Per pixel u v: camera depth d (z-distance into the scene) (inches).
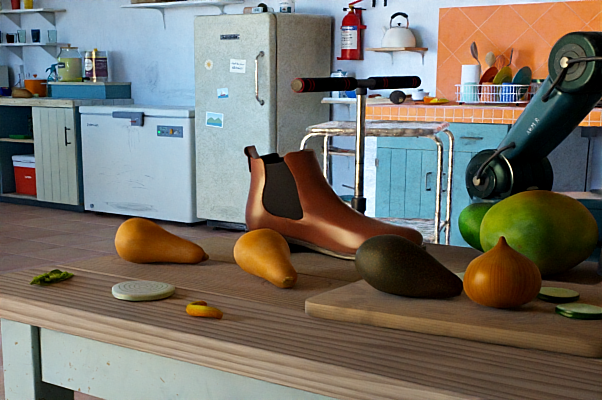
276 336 39.20
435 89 240.65
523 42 224.74
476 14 230.54
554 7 219.12
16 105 303.45
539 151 59.73
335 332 39.78
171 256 53.15
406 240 42.55
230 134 249.66
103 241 247.52
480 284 39.80
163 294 45.48
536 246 47.40
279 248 48.77
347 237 54.62
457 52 235.06
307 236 56.13
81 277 50.44
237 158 249.59
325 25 251.67
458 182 207.59
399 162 215.53
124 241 52.86
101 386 45.88
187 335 39.67
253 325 40.89
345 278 50.00
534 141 58.29
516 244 47.72
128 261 53.91
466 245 208.96
